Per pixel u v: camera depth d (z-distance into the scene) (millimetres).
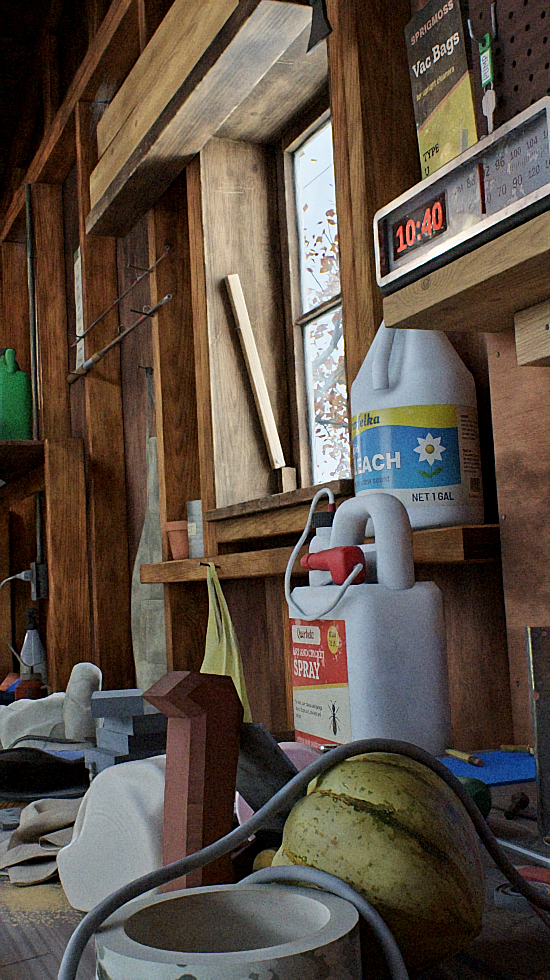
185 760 507
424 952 445
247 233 2037
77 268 3311
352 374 1465
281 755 531
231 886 461
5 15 3543
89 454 2837
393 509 1095
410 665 1075
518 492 1111
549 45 1059
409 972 457
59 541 2638
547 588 1070
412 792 464
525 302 1014
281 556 1566
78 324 3302
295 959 374
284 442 2025
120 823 577
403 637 1076
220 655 1769
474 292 969
